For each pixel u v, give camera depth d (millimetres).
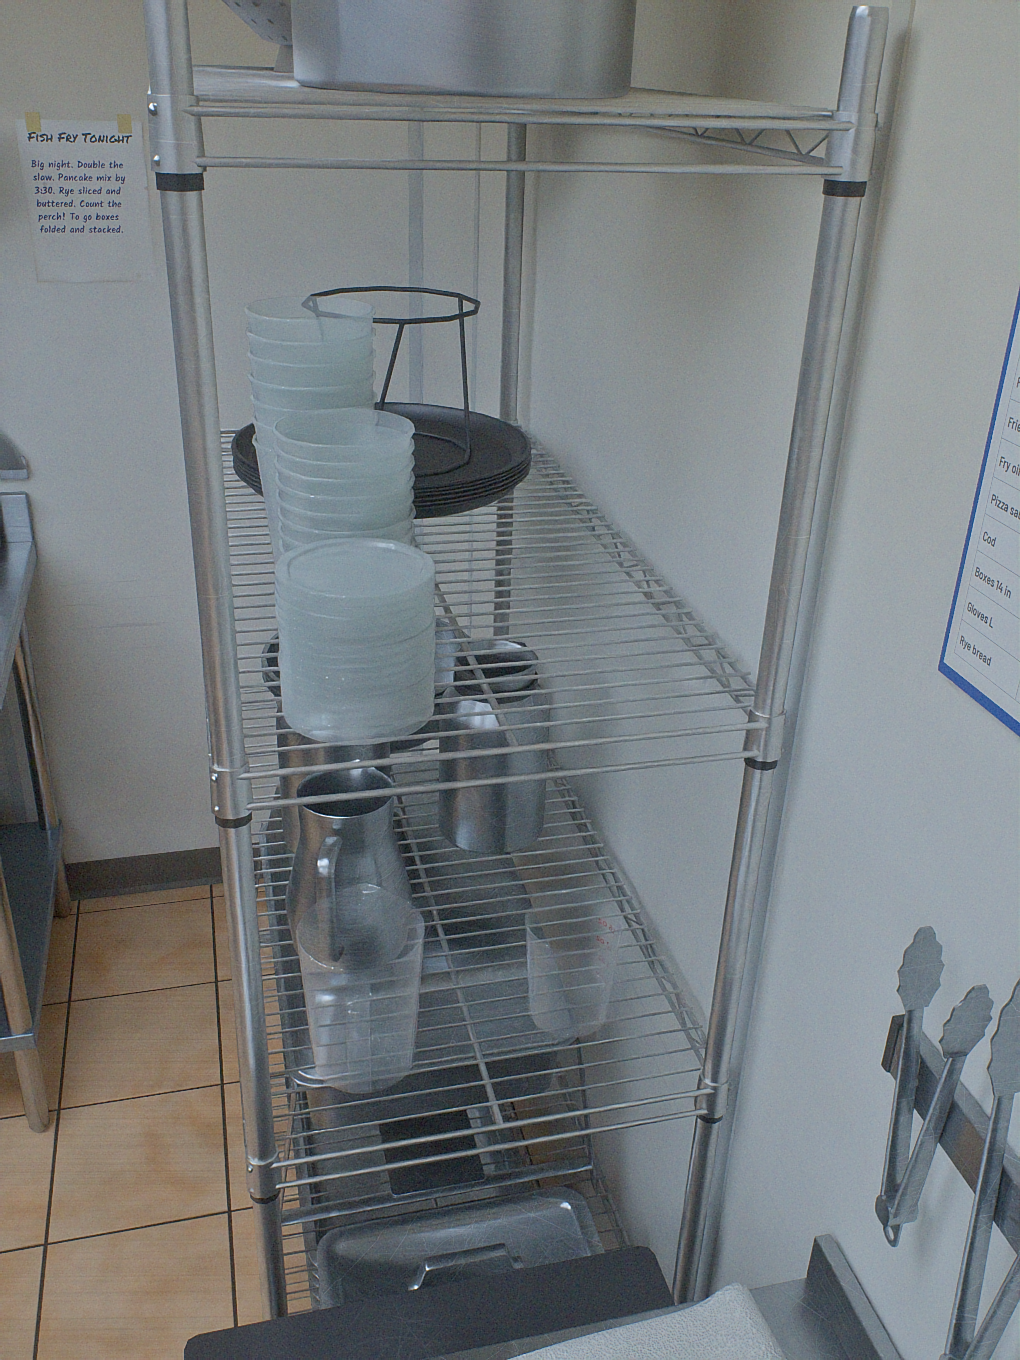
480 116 730
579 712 1637
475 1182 1557
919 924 863
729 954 1099
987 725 767
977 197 733
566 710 1698
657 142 1209
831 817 976
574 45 829
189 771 2846
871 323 858
